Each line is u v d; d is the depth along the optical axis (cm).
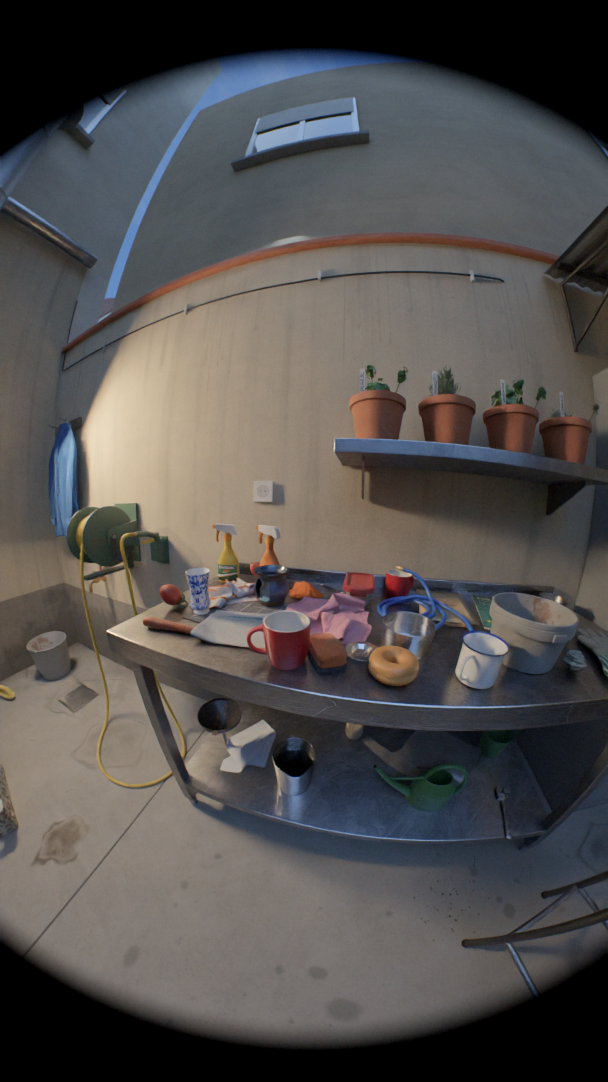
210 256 107.4
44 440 119.0
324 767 74.5
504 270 55.5
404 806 57.0
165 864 41.2
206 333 89.0
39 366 98.7
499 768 63.7
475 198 61.7
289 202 87.7
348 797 62.2
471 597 80.3
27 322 77.6
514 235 64.6
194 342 91.0
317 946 23.4
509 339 63.5
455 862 43.5
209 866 44.3
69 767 63.0
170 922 24.1
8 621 101.7
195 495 103.8
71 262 82.4
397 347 74.9
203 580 60.5
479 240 51.9
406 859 48.2
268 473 94.7
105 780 64.4
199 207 97.8
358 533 91.2
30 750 61.1
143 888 31.4
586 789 30.8
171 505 107.8
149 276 118.9
